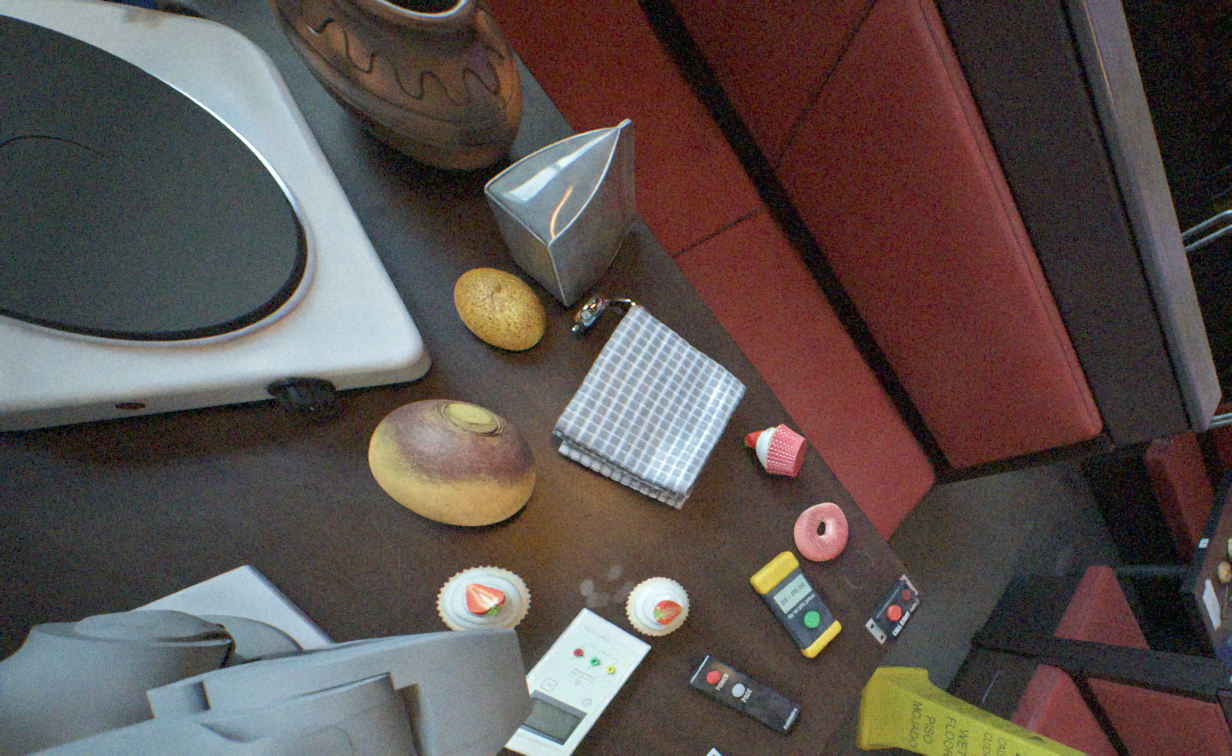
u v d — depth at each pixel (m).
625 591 0.528
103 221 0.287
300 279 0.339
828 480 0.696
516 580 0.436
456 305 0.426
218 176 0.313
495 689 0.264
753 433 0.594
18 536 0.306
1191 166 1.827
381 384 0.397
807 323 0.990
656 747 0.550
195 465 0.348
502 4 0.673
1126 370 0.769
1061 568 2.466
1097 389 0.821
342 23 0.312
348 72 0.327
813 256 0.993
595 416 0.456
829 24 0.630
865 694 1.636
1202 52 1.610
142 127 0.295
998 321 0.799
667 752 0.558
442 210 0.431
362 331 0.364
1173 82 1.698
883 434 1.123
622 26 0.768
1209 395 0.769
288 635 0.368
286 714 0.178
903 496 1.166
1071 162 0.616
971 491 2.022
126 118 0.291
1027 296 0.747
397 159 0.413
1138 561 2.852
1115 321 0.725
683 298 0.565
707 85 0.852
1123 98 0.567
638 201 0.785
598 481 0.511
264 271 0.325
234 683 0.178
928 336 0.903
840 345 1.042
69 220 0.279
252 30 0.363
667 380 0.491
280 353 0.339
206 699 0.184
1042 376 0.828
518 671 0.289
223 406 0.356
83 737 0.239
